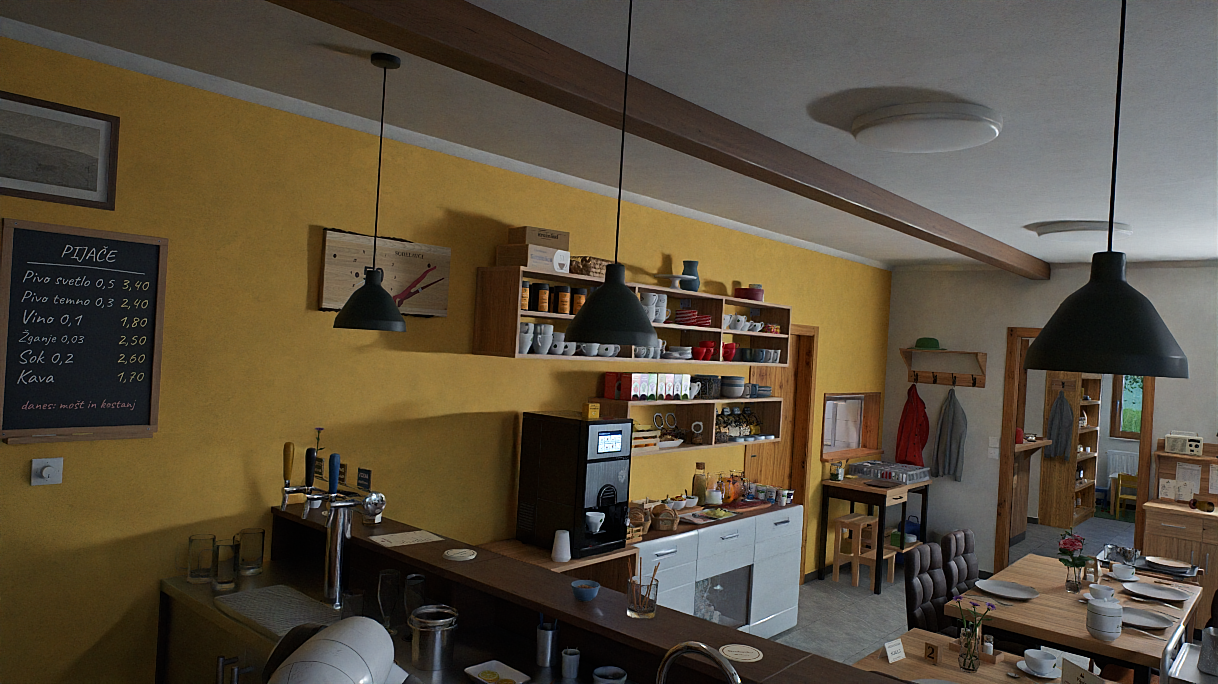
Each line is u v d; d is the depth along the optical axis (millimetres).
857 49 2255
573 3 2057
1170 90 2435
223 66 2733
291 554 3163
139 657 2787
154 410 2770
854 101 2715
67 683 2628
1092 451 10099
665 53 2371
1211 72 2272
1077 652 3283
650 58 2420
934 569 4145
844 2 1960
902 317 7411
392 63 2533
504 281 3691
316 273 3214
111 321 2666
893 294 7473
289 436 3160
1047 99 2581
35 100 2478
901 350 7162
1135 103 2571
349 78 2784
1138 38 2071
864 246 6245
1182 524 5633
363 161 3348
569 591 2272
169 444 2830
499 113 3113
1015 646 3896
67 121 2551
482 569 2436
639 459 4808
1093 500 10072
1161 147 3051
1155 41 2083
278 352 3111
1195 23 1963
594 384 4479
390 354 3487
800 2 1974
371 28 1955
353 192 3320
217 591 2725
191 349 2871
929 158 3419
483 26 2121
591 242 4410
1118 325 1176
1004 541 6776
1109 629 3188
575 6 2075
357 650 939
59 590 2600
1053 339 1227
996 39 2129
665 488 5014
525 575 2400
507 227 3953
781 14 2051
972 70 2365
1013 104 2650
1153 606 3721
